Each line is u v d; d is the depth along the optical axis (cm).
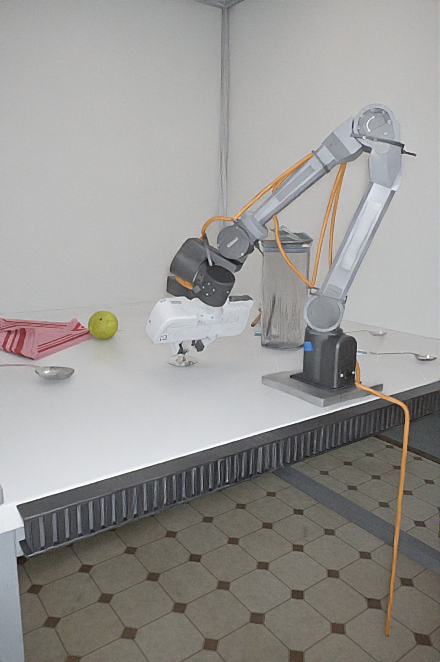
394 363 102.0
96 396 80.5
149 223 174.3
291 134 157.5
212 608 138.6
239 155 179.7
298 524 178.0
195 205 183.6
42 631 130.2
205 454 61.4
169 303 87.4
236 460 62.7
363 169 136.8
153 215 174.6
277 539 169.3
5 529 49.9
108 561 157.3
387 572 153.9
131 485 53.9
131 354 106.6
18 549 52.1
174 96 171.3
